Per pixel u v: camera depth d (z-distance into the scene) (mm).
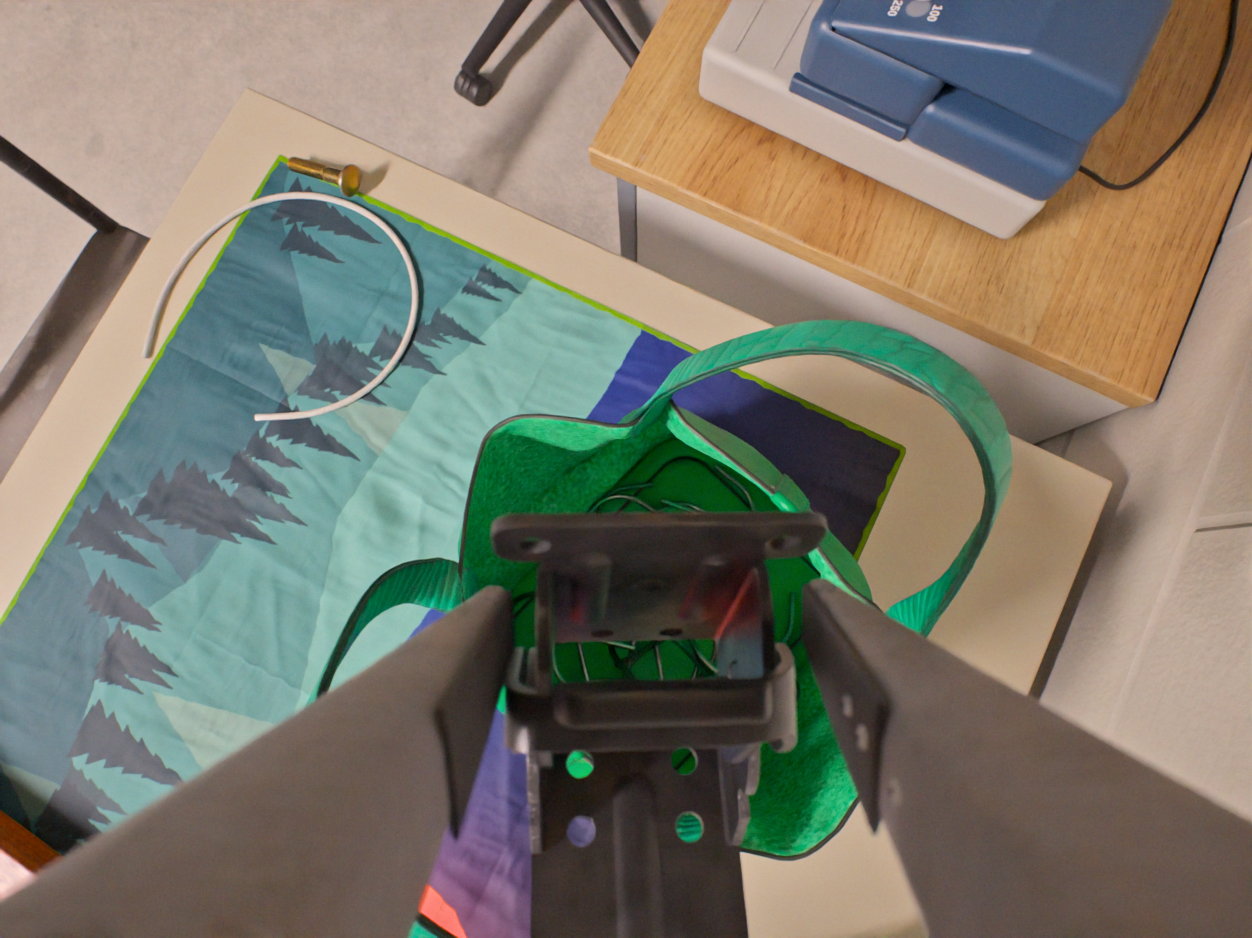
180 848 63
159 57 1424
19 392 852
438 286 550
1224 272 543
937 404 528
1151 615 448
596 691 105
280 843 64
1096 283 559
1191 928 51
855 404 529
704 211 593
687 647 450
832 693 109
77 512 530
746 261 649
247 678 509
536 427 368
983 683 88
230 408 539
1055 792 67
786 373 534
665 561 125
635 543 119
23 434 844
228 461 533
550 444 390
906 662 95
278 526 525
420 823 81
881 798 89
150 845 64
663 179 581
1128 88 405
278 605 516
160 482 532
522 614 504
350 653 510
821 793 339
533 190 1360
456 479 527
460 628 112
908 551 512
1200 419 490
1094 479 516
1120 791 67
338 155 570
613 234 1343
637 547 120
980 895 63
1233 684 365
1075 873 57
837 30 458
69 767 503
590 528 113
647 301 545
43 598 521
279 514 526
